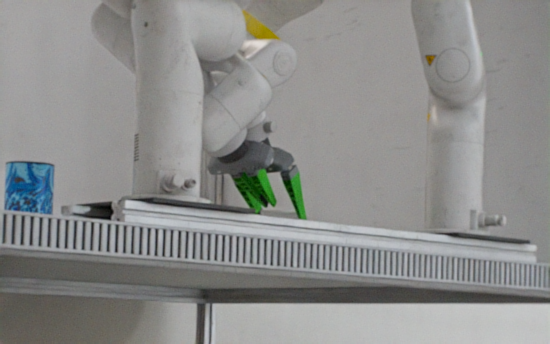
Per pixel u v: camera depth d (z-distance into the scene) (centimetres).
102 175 343.2
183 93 198.0
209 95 212.5
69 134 337.1
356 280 214.5
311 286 320.6
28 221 172.7
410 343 424.6
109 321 354.9
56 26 336.0
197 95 199.6
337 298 320.9
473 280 226.1
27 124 329.7
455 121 237.9
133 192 199.7
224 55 207.4
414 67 315.0
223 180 362.3
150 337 362.9
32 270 287.6
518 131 292.0
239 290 346.5
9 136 326.8
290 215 240.1
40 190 263.1
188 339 370.8
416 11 233.5
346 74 330.4
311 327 399.0
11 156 327.0
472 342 442.5
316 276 209.1
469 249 231.9
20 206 262.2
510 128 293.5
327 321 403.0
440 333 433.2
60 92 336.1
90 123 341.1
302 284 311.9
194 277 295.5
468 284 225.4
